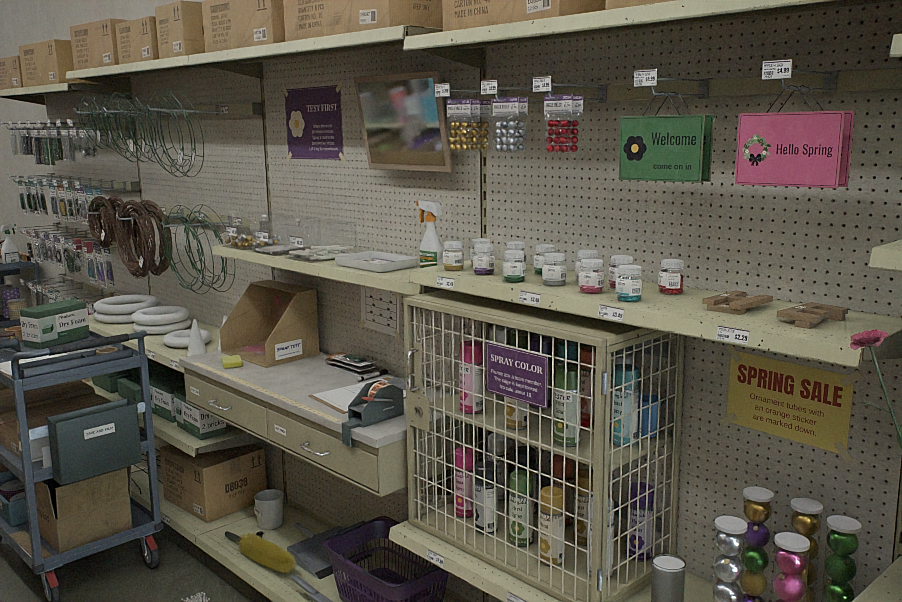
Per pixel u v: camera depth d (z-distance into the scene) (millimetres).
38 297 5089
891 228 1705
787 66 1529
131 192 4366
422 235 2751
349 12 2428
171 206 4056
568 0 1912
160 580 3357
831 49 1738
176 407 3553
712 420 2067
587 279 1979
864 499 1827
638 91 2030
